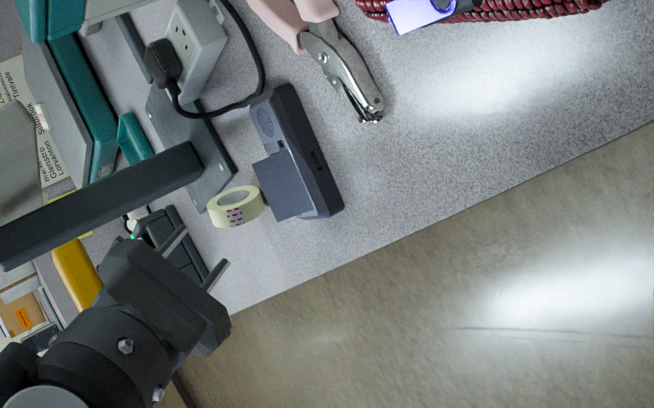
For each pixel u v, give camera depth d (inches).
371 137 18.81
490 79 14.04
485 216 74.10
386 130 18.06
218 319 21.78
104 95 41.98
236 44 23.20
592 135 12.41
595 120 12.19
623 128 11.73
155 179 29.41
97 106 40.55
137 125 37.42
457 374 94.08
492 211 72.74
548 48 12.37
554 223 65.51
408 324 99.65
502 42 13.28
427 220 18.31
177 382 301.26
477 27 13.66
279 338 153.28
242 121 25.61
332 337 126.50
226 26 23.23
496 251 75.12
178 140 32.03
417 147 17.25
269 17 18.70
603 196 58.71
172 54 24.65
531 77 13.06
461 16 12.05
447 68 15.00
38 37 19.48
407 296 96.27
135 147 40.29
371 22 16.51
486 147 15.09
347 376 129.06
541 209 66.23
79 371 17.26
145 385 18.52
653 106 10.98
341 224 22.58
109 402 17.28
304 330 137.32
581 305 67.08
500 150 14.75
